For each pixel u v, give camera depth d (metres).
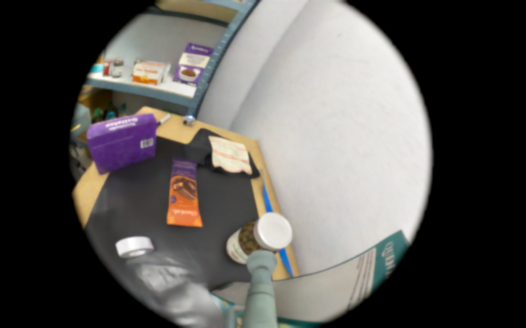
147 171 0.280
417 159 0.092
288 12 0.598
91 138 0.116
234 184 0.411
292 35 0.641
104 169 0.176
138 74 0.436
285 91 0.584
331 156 0.305
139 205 0.207
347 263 0.055
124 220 0.159
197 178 0.359
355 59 0.230
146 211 0.210
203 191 0.338
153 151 0.308
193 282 0.150
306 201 0.341
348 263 0.054
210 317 0.097
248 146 0.622
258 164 0.553
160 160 0.329
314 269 0.221
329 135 0.323
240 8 0.319
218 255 0.225
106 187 0.168
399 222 0.099
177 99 0.591
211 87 1.042
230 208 0.339
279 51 0.774
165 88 0.552
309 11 0.468
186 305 0.101
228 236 0.274
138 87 0.467
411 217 0.079
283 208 0.415
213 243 0.243
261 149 0.657
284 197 0.427
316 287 0.051
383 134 0.172
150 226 0.192
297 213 0.355
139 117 0.237
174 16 0.461
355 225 0.188
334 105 0.317
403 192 0.110
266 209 0.390
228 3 0.289
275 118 0.610
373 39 0.147
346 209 0.224
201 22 0.600
